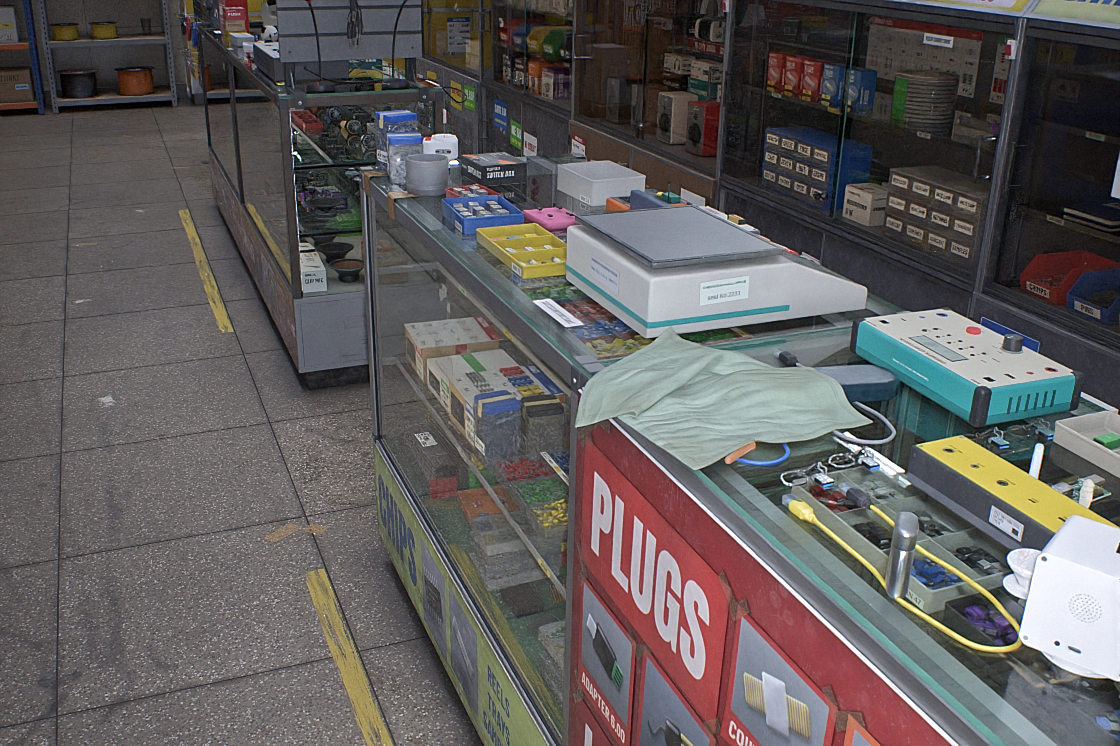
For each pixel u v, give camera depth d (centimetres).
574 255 151.0
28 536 266.4
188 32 598.9
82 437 317.9
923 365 118.6
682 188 401.6
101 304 426.9
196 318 413.7
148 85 867.9
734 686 100.4
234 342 391.1
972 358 118.4
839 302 142.8
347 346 351.0
